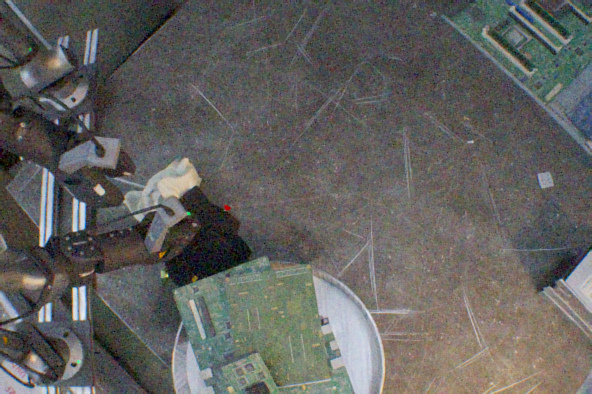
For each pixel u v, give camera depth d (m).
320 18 1.105
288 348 0.798
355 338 0.883
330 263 0.934
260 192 0.986
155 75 1.090
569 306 0.819
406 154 0.989
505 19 1.065
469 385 0.844
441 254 0.923
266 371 0.752
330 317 0.898
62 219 1.000
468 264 0.913
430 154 0.985
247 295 0.833
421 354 0.869
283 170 0.997
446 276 0.910
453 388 0.845
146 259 0.812
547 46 1.028
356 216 0.958
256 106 1.046
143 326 0.920
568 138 0.945
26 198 1.022
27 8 1.480
